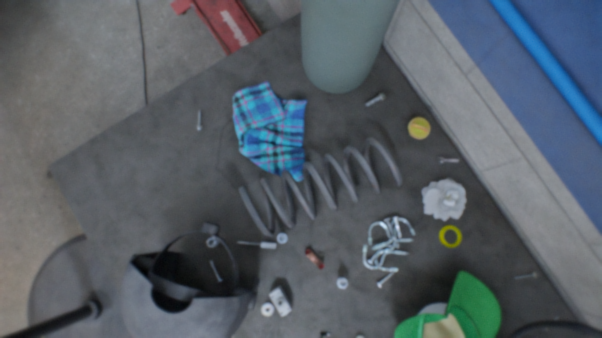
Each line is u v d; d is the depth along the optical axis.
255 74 0.992
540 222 0.849
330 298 0.913
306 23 0.721
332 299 0.913
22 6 1.893
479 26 0.665
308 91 0.987
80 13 1.889
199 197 0.945
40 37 1.870
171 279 0.906
